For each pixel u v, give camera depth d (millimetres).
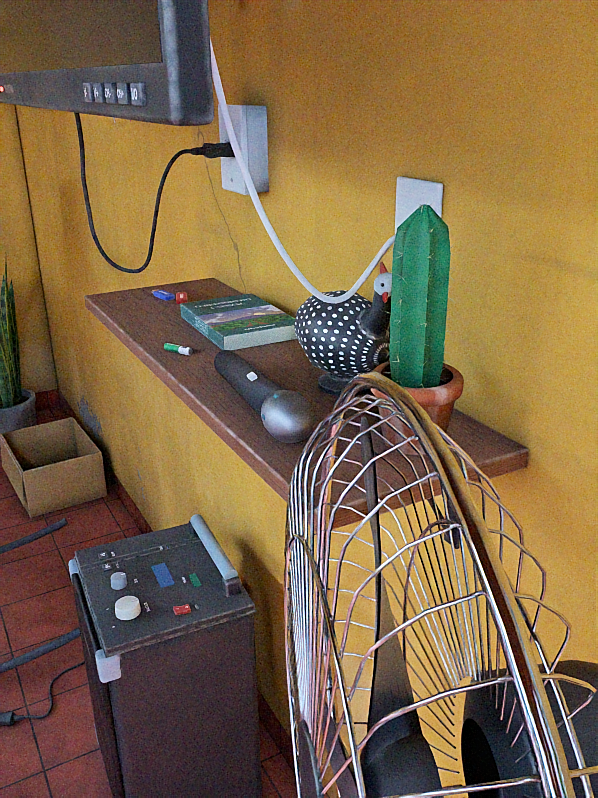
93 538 2340
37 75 636
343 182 933
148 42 385
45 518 2451
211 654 1275
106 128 1806
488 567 221
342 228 956
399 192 823
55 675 1804
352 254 948
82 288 2411
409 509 950
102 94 472
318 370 934
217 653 1280
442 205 776
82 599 1345
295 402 728
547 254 665
